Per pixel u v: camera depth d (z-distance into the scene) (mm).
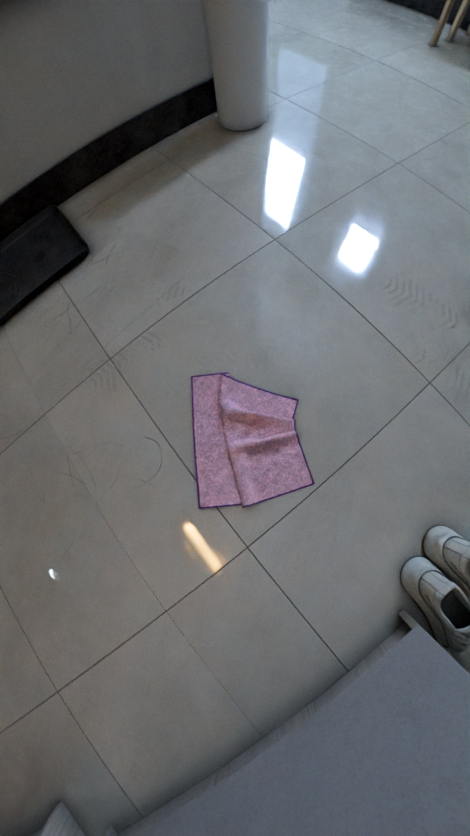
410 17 941
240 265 637
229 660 452
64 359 618
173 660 458
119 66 566
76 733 434
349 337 574
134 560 505
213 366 582
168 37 569
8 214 677
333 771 271
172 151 769
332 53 871
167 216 697
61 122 593
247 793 307
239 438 536
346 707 340
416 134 720
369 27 923
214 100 772
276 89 821
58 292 668
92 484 545
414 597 431
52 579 506
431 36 885
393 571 466
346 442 526
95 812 396
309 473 516
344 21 948
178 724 430
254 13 496
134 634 474
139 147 764
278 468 523
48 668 466
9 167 597
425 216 638
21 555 521
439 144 704
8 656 475
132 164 769
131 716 438
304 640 451
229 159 737
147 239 682
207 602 479
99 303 646
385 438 521
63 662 467
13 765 422
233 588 482
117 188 746
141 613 481
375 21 938
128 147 744
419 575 421
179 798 392
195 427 551
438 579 391
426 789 201
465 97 761
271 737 406
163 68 625
